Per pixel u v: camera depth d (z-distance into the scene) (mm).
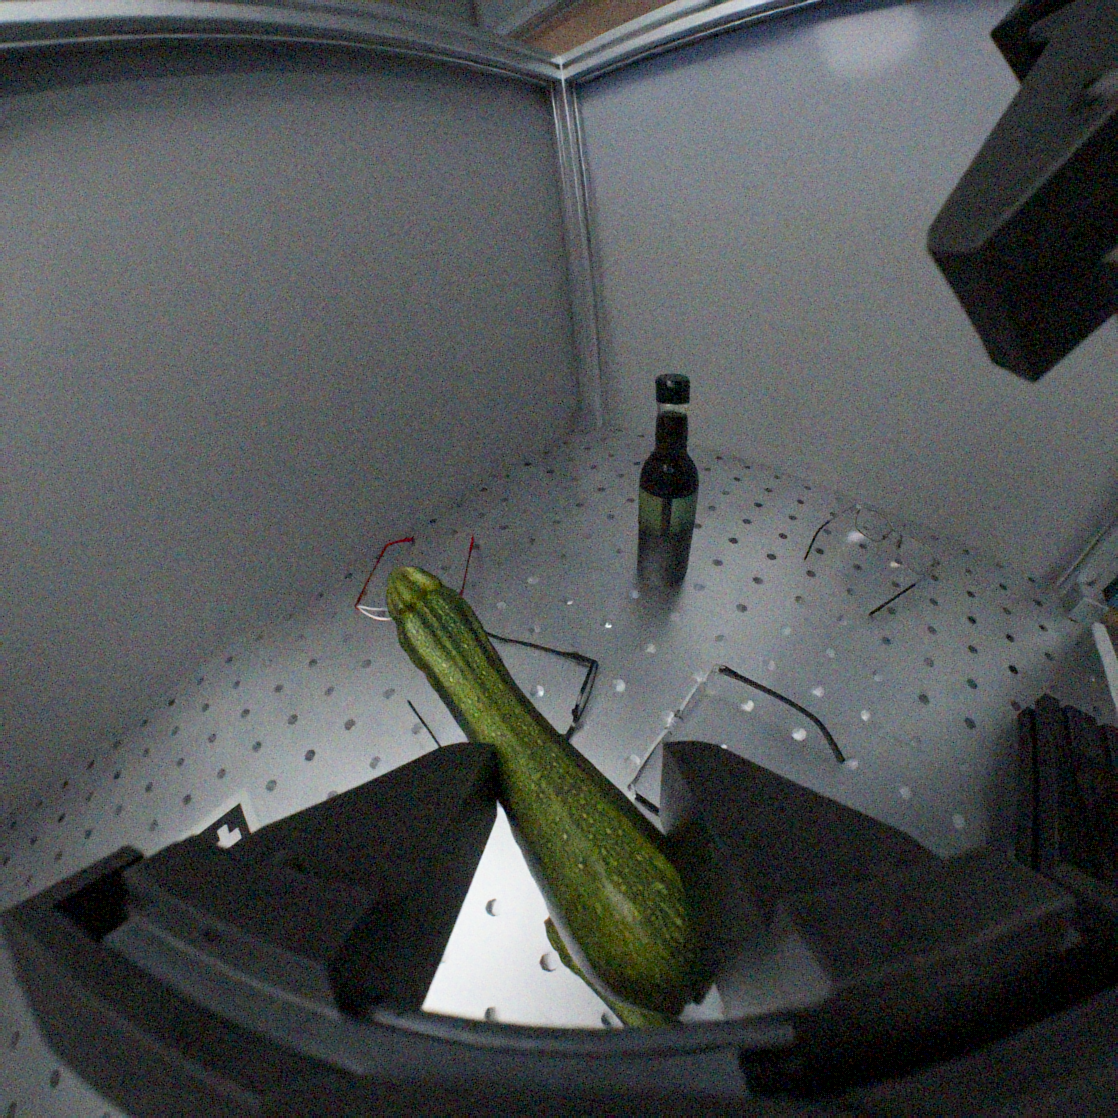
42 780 255
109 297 208
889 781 214
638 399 700
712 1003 141
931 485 391
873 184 257
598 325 646
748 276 433
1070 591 258
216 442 342
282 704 355
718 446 634
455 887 62
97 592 284
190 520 348
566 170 471
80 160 139
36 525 221
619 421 763
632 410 725
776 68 235
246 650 421
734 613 376
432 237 412
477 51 275
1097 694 185
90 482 253
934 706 245
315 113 245
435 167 362
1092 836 101
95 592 283
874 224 283
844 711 270
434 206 391
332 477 465
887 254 292
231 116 199
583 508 554
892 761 225
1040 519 287
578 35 1230
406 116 304
